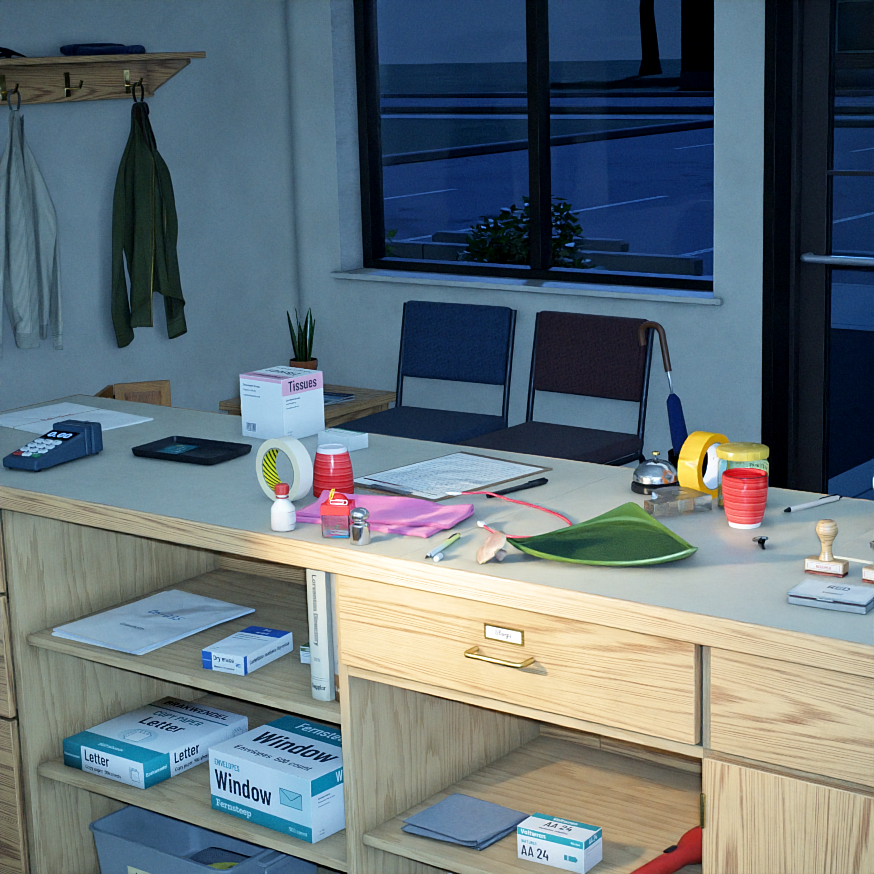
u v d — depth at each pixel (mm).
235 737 3325
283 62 6539
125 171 5914
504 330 6106
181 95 6160
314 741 3295
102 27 5854
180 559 3777
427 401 6468
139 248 5954
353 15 6501
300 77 6539
